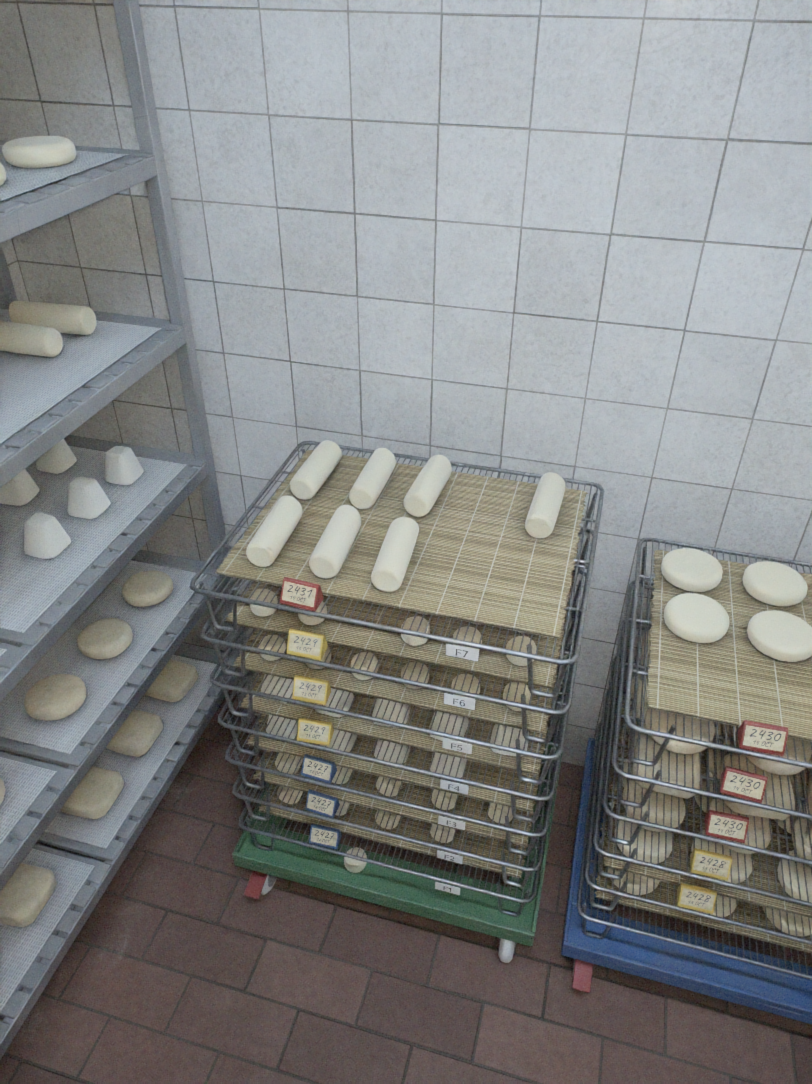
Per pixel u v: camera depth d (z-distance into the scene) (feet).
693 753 4.522
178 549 6.735
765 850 4.185
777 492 4.984
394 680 4.186
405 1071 5.051
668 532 5.359
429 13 4.012
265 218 4.857
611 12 3.809
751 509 5.098
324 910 5.888
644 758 4.497
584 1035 5.224
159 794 5.768
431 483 4.735
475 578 4.264
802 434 4.730
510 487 4.988
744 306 4.406
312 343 5.262
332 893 5.993
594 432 5.084
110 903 5.925
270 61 4.340
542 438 5.208
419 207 4.571
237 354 5.468
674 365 4.699
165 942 5.695
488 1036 5.215
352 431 5.576
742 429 4.811
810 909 4.650
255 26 4.261
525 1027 5.260
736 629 4.476
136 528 4.957
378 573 4.087
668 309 4.524
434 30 4.048
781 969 4.742
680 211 4.220
